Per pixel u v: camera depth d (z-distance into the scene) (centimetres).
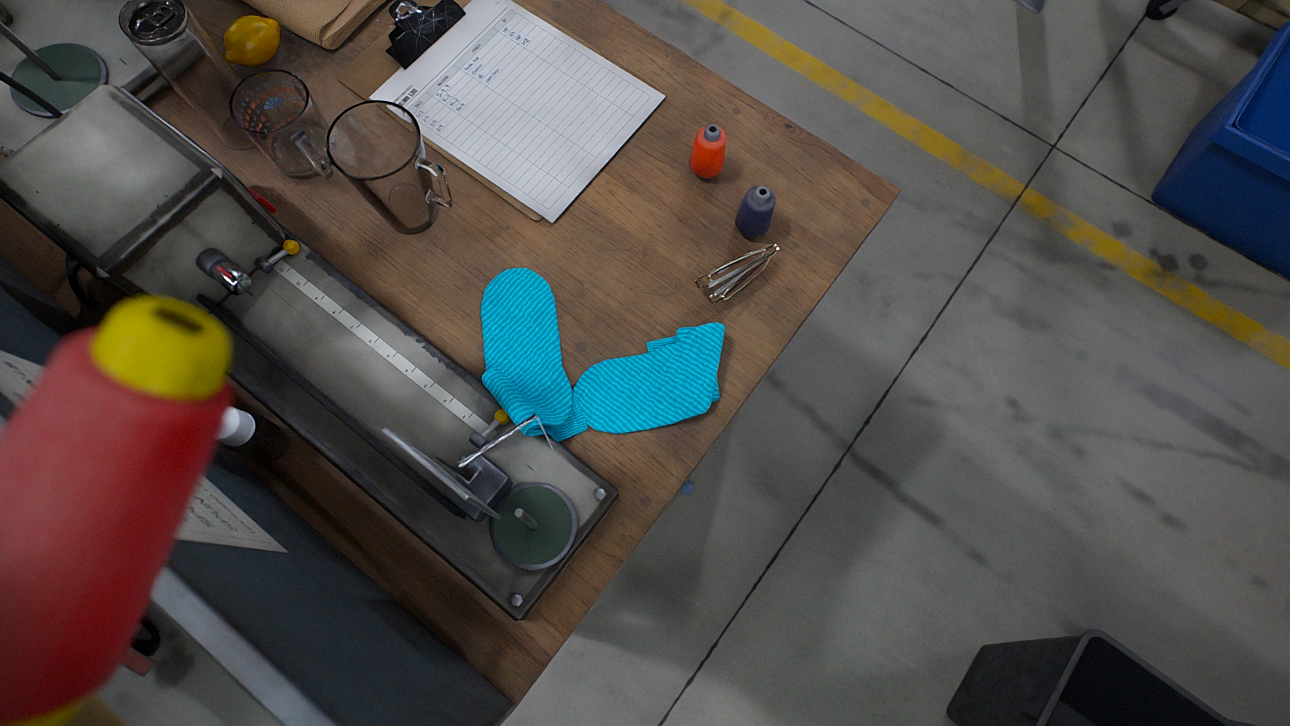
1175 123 190.3
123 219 56.6
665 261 74.2
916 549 153.6
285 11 81.4
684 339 69.0
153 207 57.0
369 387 66.1
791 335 71.8
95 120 59.5
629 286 73.2
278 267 69.8
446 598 63.2
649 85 80.9
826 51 195.8
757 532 154.1
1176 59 197.0
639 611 148.5
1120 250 177.9
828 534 154.2
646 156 78.2
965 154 186.0
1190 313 172.7
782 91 191.3
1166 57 197.2
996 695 127.5
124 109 59.9
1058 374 167.0
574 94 80.2
